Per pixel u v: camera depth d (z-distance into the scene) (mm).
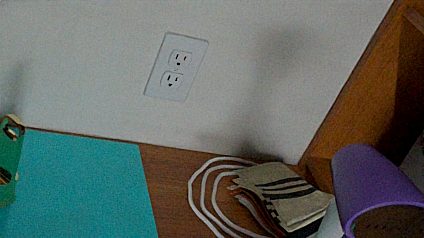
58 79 825
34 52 790
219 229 830
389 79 953
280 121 981
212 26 833
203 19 822
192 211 840
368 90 957
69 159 832
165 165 906
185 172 910
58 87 833
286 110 969
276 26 859
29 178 771
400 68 944
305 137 1020
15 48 779
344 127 998
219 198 888
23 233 692
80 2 761
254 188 900
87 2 763
